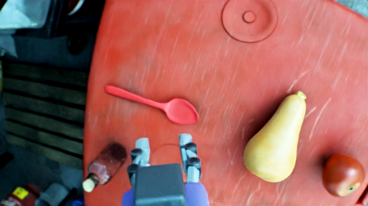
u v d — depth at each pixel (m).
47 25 0.286
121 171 0.404
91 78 0.324
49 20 0.282
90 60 0.813
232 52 0.309
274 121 0.322
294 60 0.312
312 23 0.285
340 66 0.312
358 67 0.310
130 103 0.345
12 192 0.978
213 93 0.338
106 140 0.375
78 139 0.987
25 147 0.975
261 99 0.341
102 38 0.293
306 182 0.404
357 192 0.413
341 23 0.281
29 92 0.830
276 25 0.289
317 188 0.409
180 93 0.338
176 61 0.315
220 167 0.395
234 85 0.332
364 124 0.352
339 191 0.343
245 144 0.375
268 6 0.275
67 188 1.123
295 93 0.335
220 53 0.310
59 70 0.794
